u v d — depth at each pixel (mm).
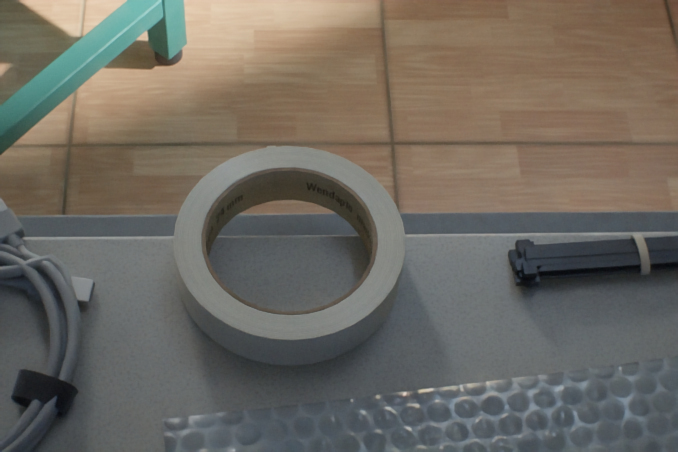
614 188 1629
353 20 1763
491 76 1719
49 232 627
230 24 1751
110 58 1570
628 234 612
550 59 1739
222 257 597
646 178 1640
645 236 612
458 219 639
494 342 579
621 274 600
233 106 1676
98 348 570
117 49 1572
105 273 590
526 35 1761
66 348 557
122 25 1564
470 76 1718
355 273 595
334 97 1690
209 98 1682
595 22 1779
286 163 597
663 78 1730
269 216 636
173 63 1705
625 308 590
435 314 585
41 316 577
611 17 1786
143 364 567
